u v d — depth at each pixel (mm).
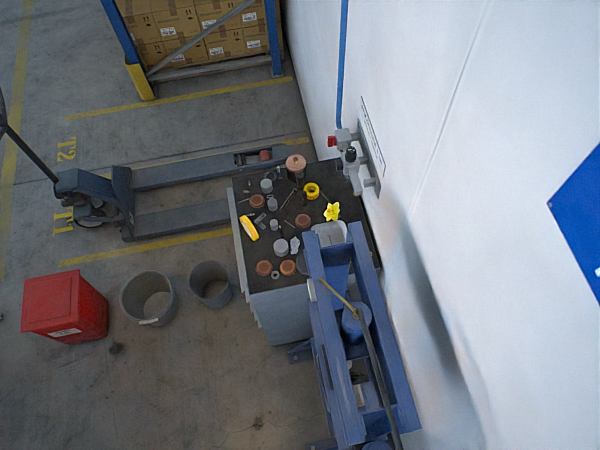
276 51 3543
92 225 3140
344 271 1550
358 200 2050
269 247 1959
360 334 1237
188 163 3288
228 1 3256
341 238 1952
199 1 3249
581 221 623
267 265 1900
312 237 1366
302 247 1954
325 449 2314
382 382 1062
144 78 3478
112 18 3033
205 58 3650
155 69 3500
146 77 3525
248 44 3614
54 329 2465
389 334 1227
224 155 3309
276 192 2084
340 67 1594
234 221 2058
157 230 3047
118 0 3283
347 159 1735
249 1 3158
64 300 2448
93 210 3021
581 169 603
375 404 1732
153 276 2760
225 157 3301
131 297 2749
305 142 3443
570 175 627
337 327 1240
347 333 1252
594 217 596
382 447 1326
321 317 1254
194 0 3256
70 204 2957
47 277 2518
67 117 3634
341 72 1614
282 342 2671
